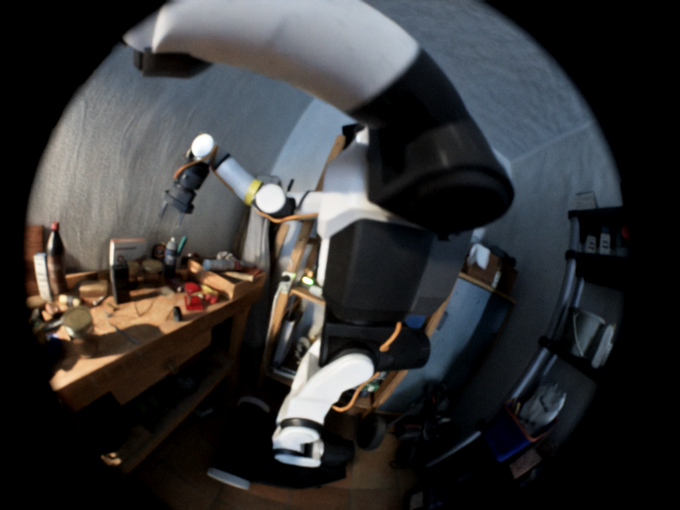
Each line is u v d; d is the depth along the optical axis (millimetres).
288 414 369
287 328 1037
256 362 1132
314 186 1346
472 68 391
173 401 338
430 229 154
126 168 282
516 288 859
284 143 1323
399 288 259
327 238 276
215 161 405
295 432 332
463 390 931
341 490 324
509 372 591
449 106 66
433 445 552
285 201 443
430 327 815
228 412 684
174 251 514
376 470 477
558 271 447
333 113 1260
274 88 786
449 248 263
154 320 302
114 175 241
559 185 402
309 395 321
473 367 925
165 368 284
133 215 399
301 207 477
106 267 302
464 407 788
